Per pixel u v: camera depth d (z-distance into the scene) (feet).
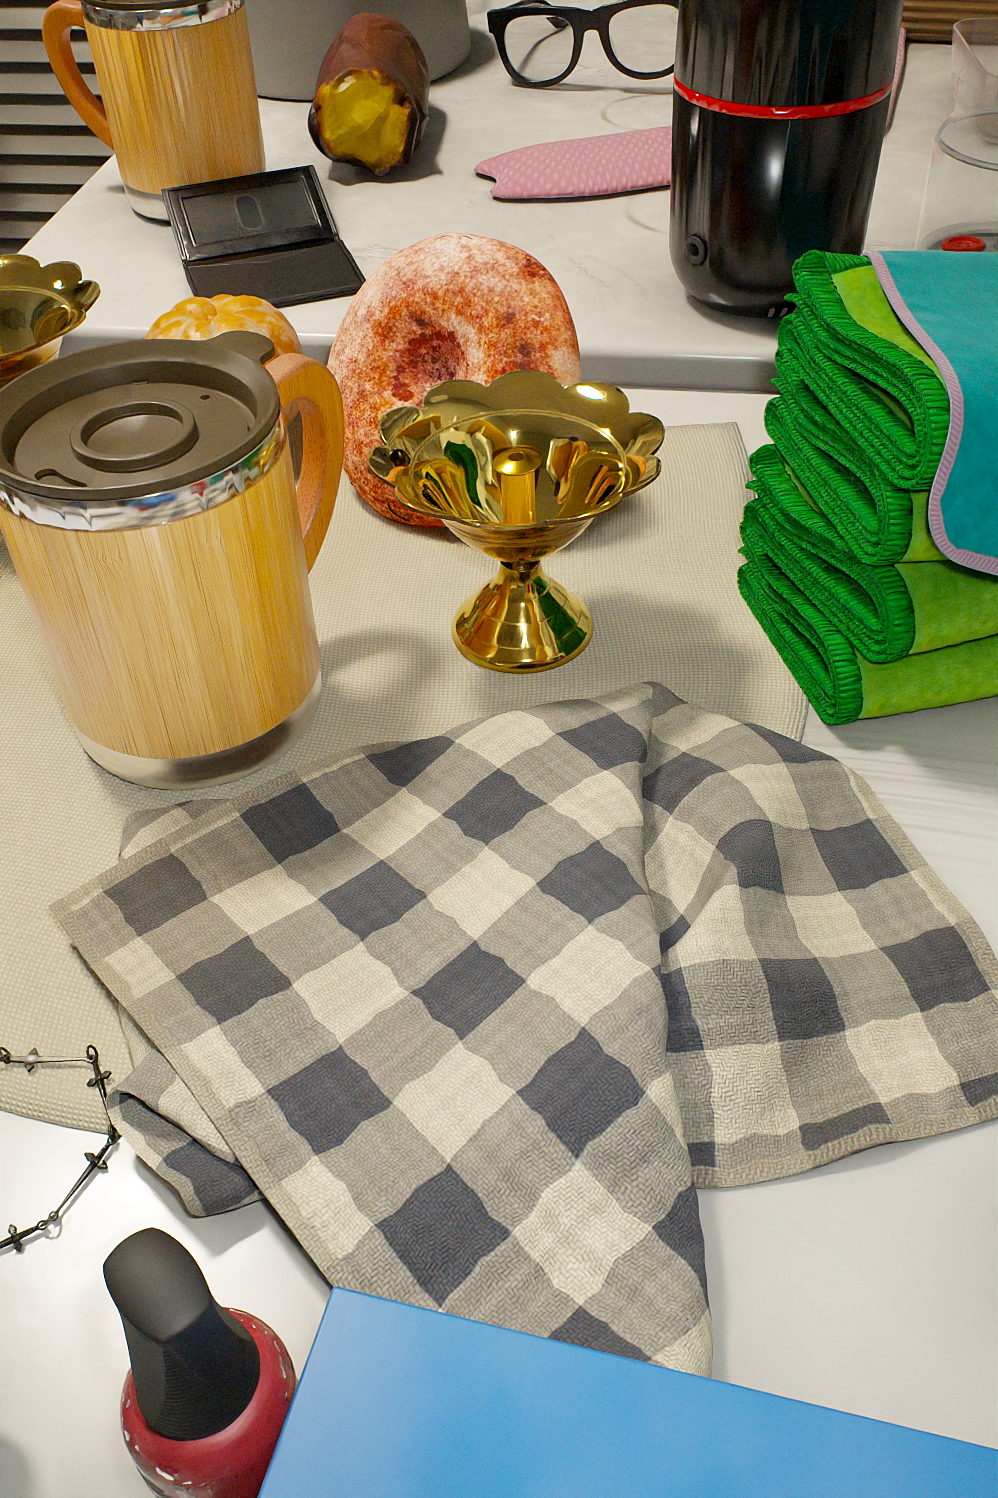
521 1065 1.038
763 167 1.902
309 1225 0.983
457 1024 1.087
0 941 1.248
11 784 1.402
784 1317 0.969
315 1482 0.724
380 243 2.381
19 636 1.585
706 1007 1.085
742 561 1.639
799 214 1.944
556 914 1.130
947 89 2.855
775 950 1.151
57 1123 1.106
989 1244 1.003
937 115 2.743
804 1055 1.110
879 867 1.269
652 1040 1.022
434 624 1.573
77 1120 1.106
